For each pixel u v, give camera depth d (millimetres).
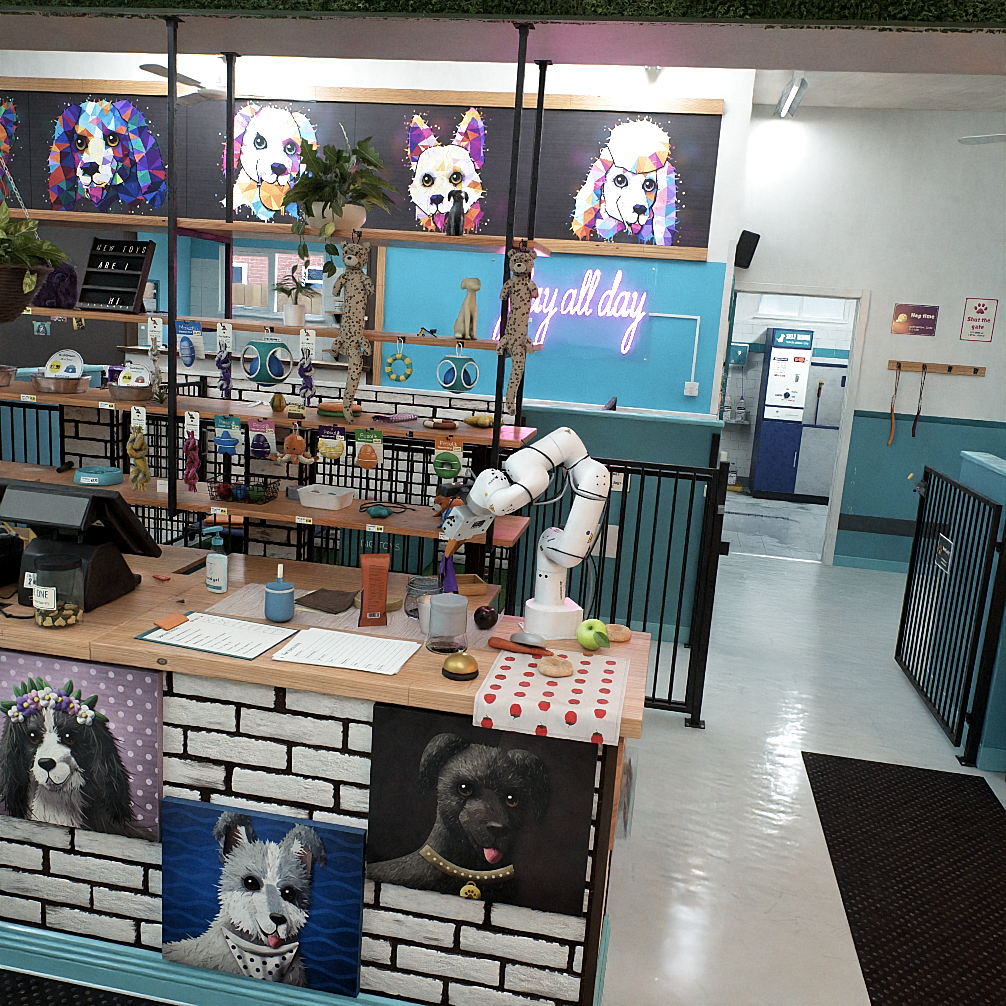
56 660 2223
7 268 2213
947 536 4446
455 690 2055
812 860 3183
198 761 2234
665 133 5813
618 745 2025
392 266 6281
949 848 3315
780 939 2758
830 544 7246
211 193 6412
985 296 6748
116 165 6500
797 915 2877
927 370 6891
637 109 5798
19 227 2298
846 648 5368
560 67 5862
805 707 4480
